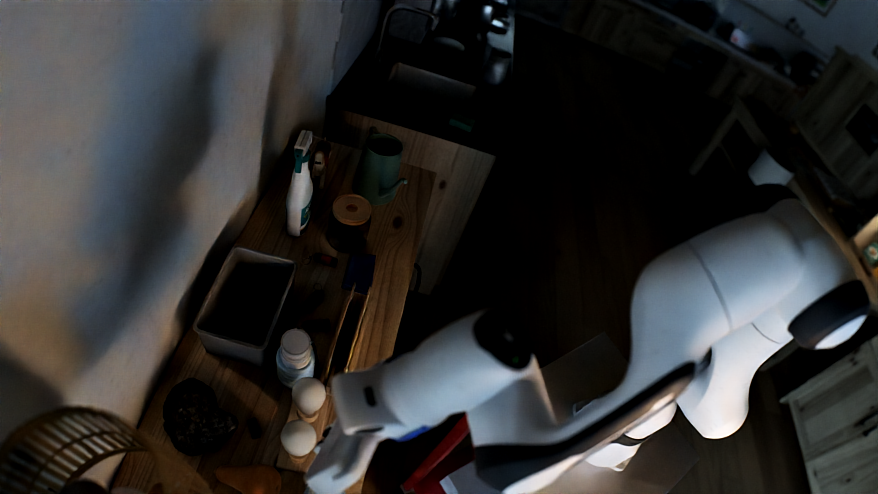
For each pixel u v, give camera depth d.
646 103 4.707
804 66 5.147
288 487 0.730
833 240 0.430
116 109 0.458
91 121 0.419
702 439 2.071
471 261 2.426
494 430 0.462
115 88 0.443
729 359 0.614
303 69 1.139
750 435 2.162
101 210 0.487
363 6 1.498
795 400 2.246
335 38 1.337
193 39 0.573
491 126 1.632
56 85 0.347
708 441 2.071
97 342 0.540
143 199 0.582
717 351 0.629
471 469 1.392
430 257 2.011
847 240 2.246
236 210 0.987
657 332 0.421
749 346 0.582
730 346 0.607
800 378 2.577
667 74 5.371
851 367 1.936
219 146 0.793
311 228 1.124
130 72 0.460
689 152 4.222
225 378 0.822
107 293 0.544
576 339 2.279
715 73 5.213
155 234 0.645
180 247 0.749
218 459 0.722
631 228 3.045
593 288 2.554
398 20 1.766
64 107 0.369
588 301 2.477
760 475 2.005
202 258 0.863
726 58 5.028
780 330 0.540
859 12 4.584
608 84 4.708
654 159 3.850
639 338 0.434
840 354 2.358
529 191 2.970
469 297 2.267
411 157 1.640
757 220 0.411
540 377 0.515
